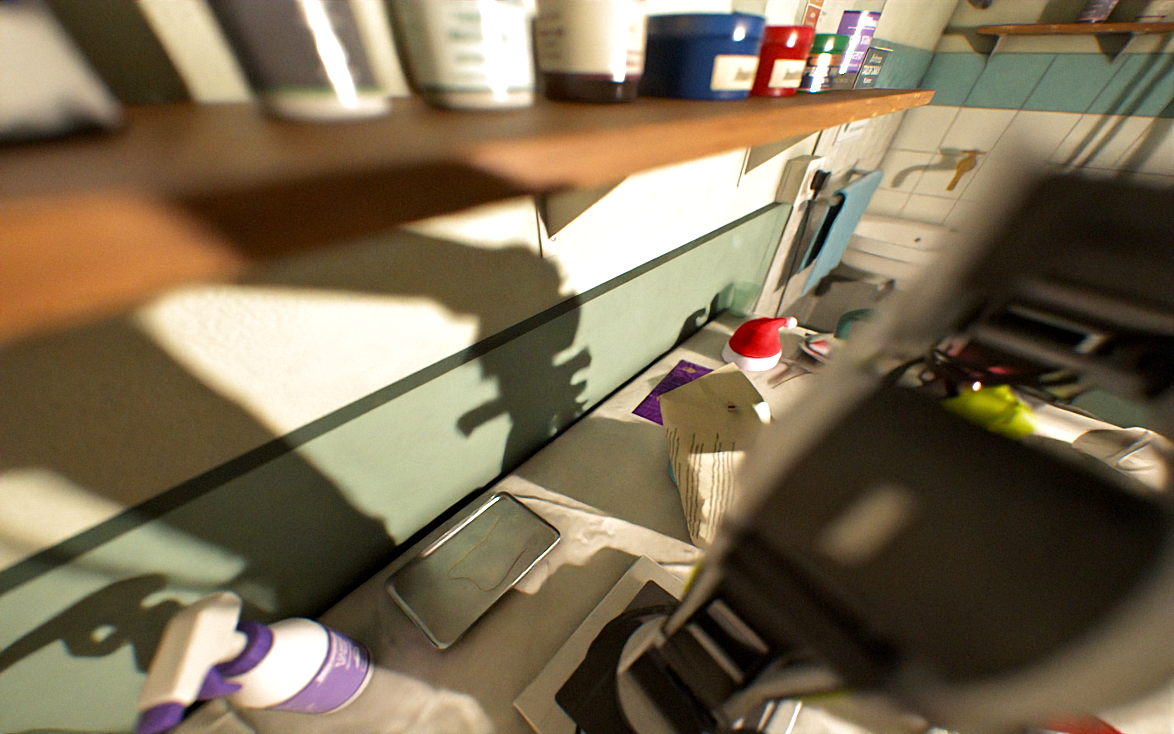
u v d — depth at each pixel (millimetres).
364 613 412
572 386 592
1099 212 61
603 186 321
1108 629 54
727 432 433
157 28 167
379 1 215
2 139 83
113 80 165
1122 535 58
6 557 215
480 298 373
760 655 252
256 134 108
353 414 332
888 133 1356
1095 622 55
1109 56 1092
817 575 85
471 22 151
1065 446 578
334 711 345
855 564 74
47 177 66
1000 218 62
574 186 127
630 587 423
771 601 111
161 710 200
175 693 204
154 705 202
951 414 78
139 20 163
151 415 231
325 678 306
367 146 96
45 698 264
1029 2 1122
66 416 205
